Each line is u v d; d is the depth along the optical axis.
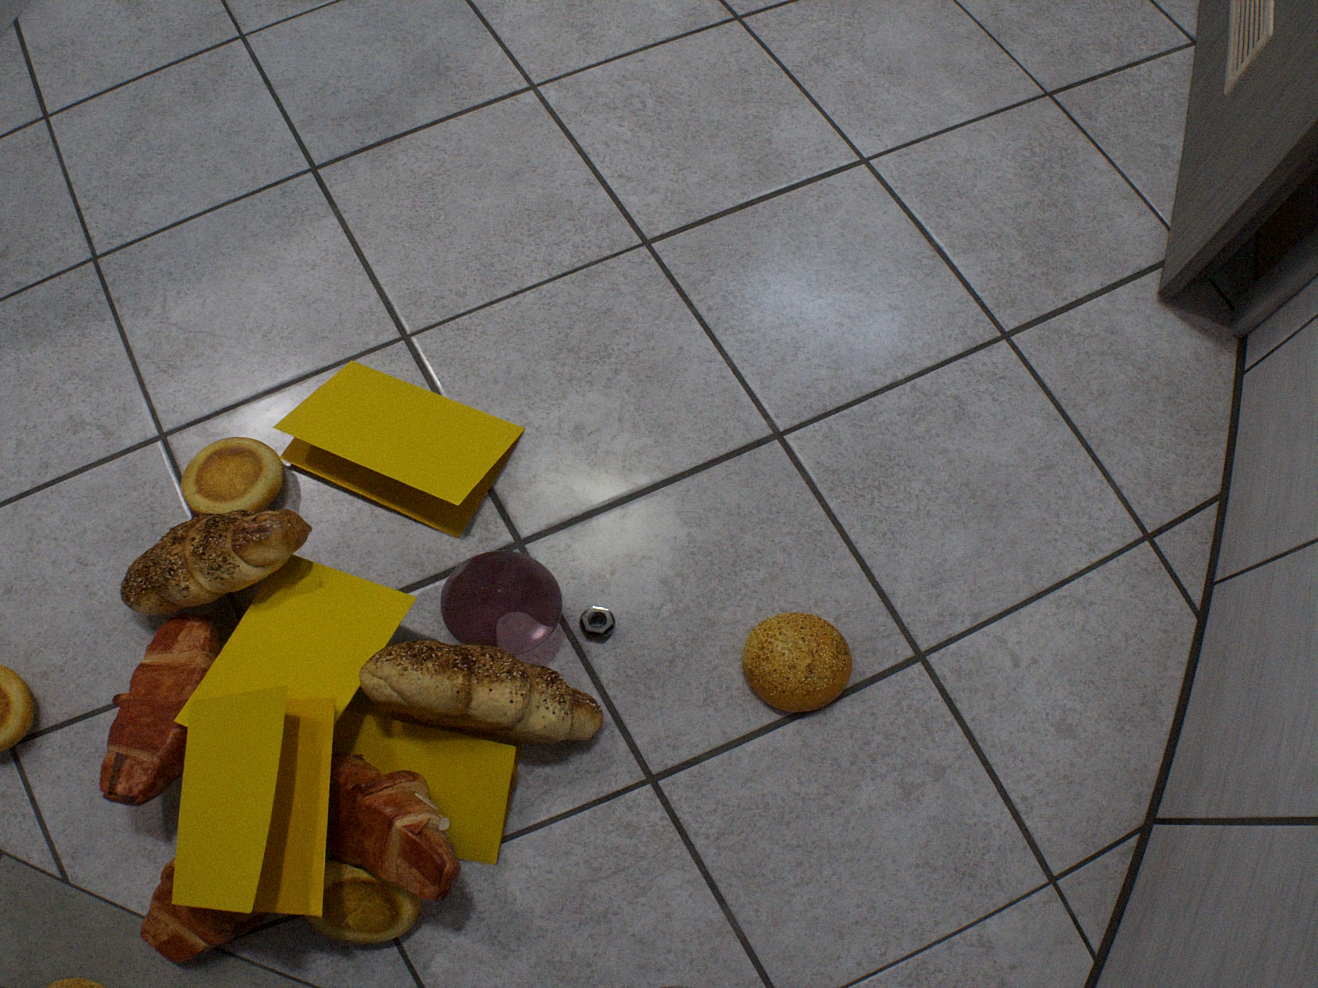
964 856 0.659
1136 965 0.565
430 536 0.784
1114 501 0.743
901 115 0.891
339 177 0.914
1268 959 0.435
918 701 0.705
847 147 0.882
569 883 0.681
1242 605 0.645
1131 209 0.836
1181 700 0.677
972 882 0.651
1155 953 0.551
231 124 0.950
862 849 0.670
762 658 0.699
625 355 0.825
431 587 0.769
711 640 0.736
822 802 0.685
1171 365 0.779
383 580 0.774
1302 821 0.469
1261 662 0.589
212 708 0.658
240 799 0.600
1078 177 0.852
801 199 0.865
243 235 0.901
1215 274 0.806
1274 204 0.669
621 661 0.737
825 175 0.874
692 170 0.885
